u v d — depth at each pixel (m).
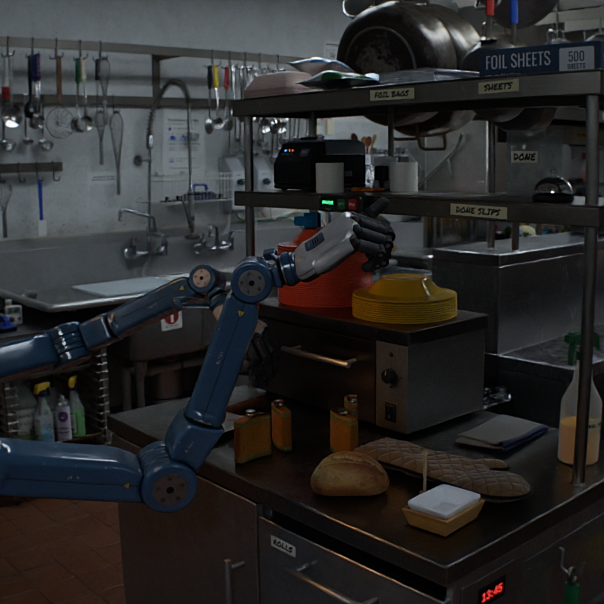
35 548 3.248
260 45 5.270
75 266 4.494
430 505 1.479
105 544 3.301
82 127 4.198
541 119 2.358
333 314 2.106
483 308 2.716
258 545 1.692
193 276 2.169
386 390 1.955
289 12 5.399
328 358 2.027
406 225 6.135
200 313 4.246
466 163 5.782
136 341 4.016
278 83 2.177
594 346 1.719
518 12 2.601
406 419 1.915
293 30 5.436
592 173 1.527
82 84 4.492
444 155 5.922
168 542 1.964
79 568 3.086
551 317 2.891
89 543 3.306
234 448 1.880
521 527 1.435
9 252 4.235
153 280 4.556
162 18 4.780
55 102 4.360
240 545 1.733
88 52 4.495
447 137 5.885
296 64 2.330
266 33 5.292
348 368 2.046
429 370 1.951
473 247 2.875
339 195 1.994
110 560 3.162
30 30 4.258
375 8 2.533
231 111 4.786
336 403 2.091
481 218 1.711
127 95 4.683
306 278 1.526
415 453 1.728
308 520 1.549
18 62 4.234
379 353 1.961
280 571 1.637
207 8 4.978
